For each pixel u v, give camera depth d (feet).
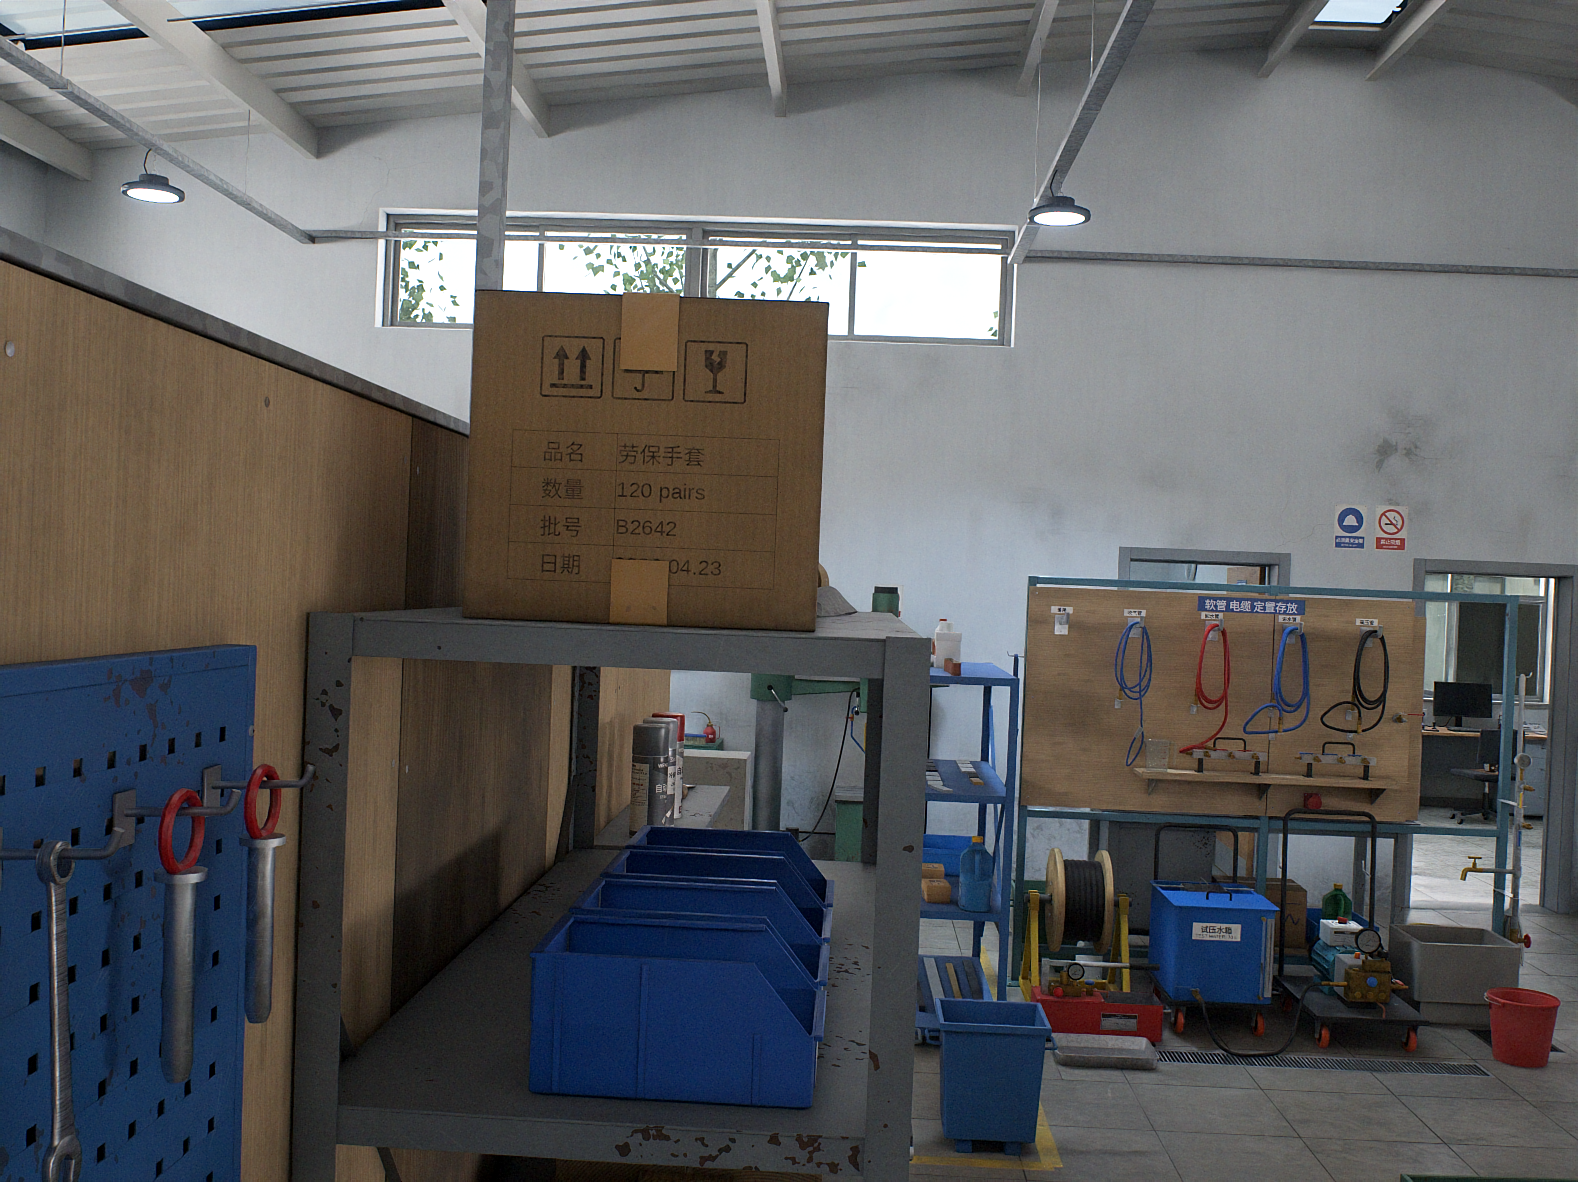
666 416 4.137
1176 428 30.116
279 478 3.734
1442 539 29.874
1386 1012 20.239
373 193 30.869
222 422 3.383
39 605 2.644
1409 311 29.888
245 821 3.151
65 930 2.386
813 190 30.442
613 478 4.140
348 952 4.398
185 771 3.108
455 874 5.585
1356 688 22.524
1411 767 22.974
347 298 30.903
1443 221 29.849
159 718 2.981
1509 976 21.452
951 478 30.332
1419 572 29.859
